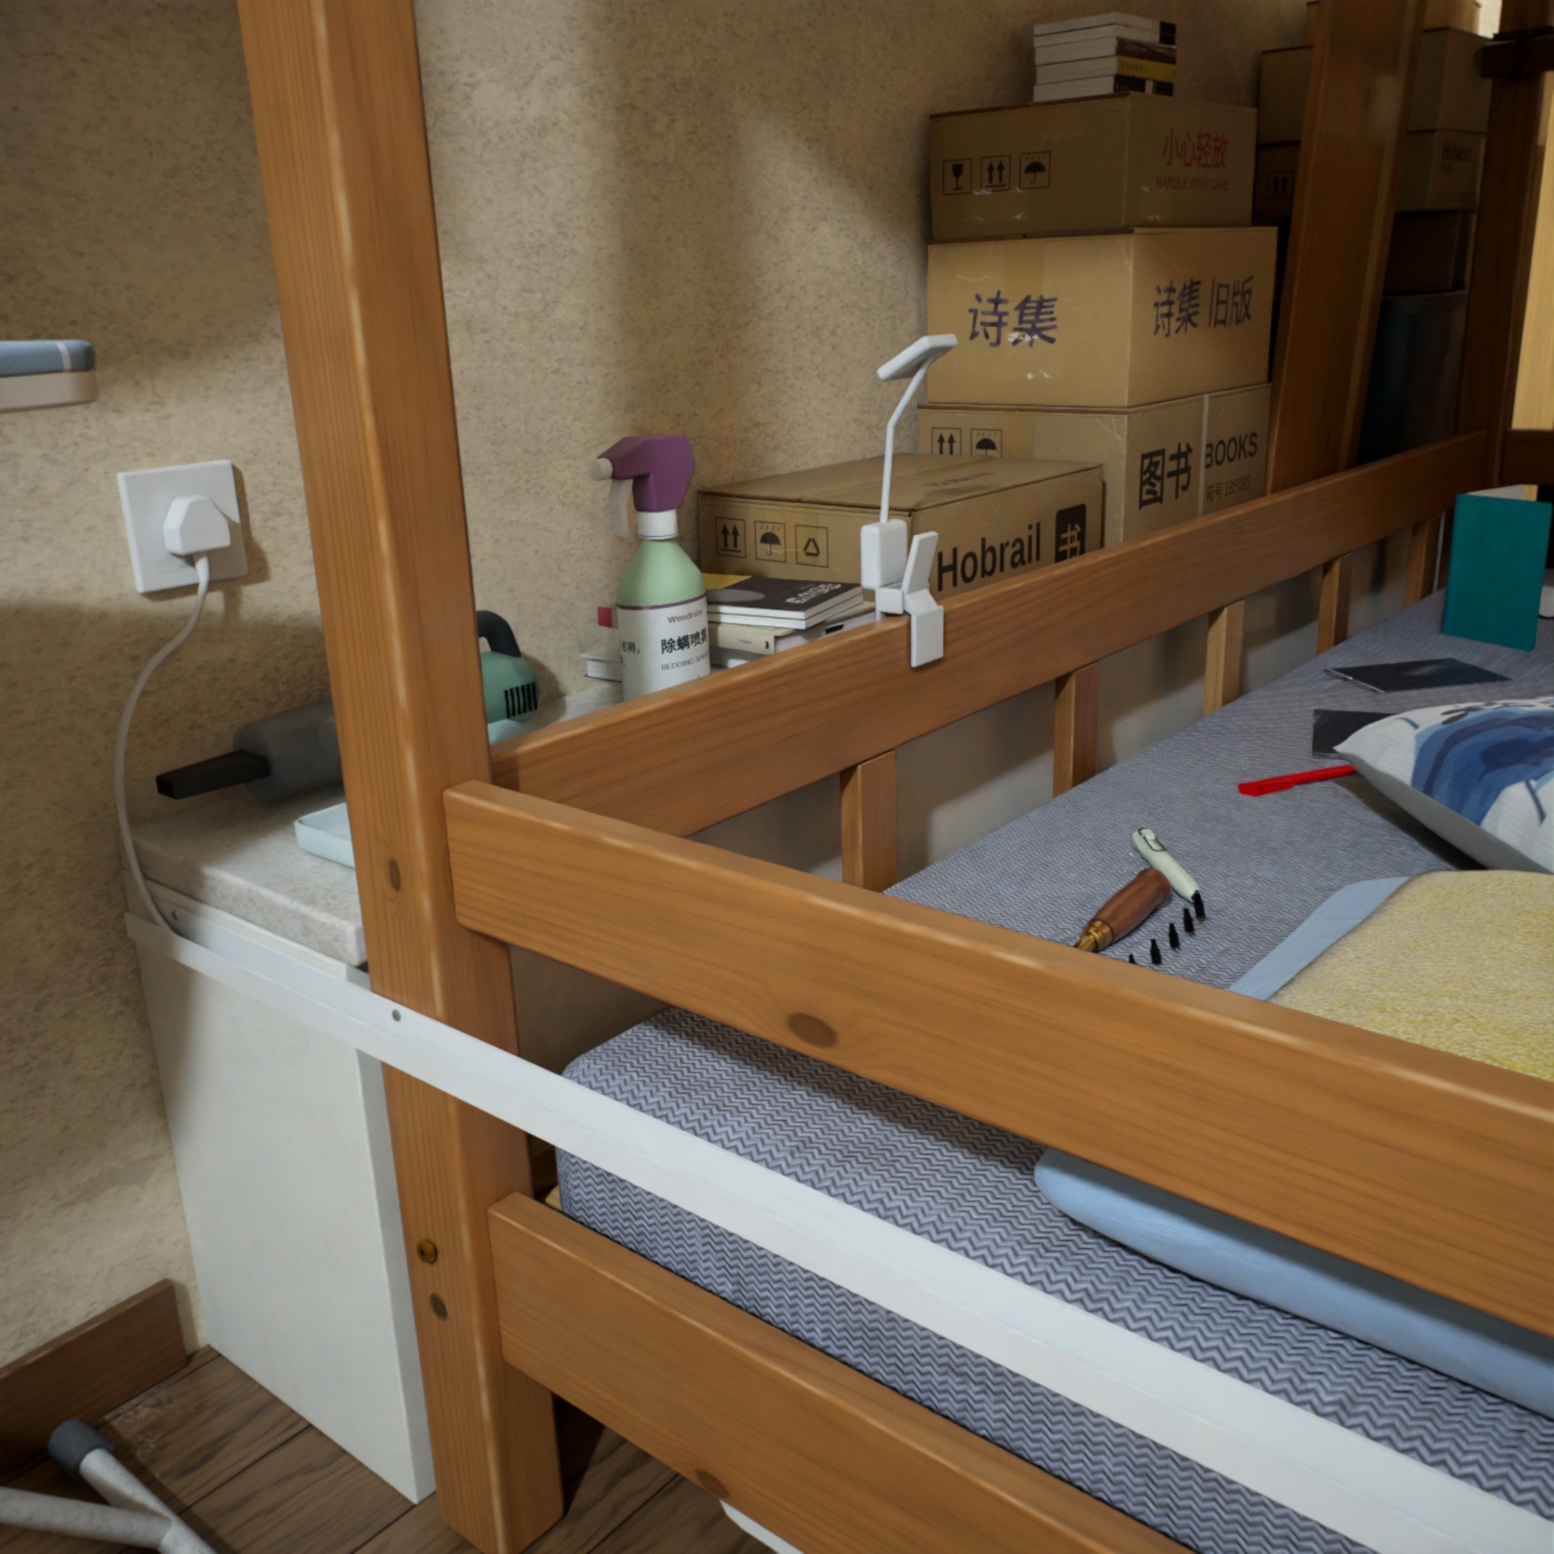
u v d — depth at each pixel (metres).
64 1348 1.122
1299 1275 0.646
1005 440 1.679
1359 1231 0.541
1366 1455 0.540
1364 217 1.996
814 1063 0.935
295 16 0.718
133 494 1.050
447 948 0.868
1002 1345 0.621
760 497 1.427
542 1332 0.922
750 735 1.078
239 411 1.109
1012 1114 0.632
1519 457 2.323
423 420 0.791
